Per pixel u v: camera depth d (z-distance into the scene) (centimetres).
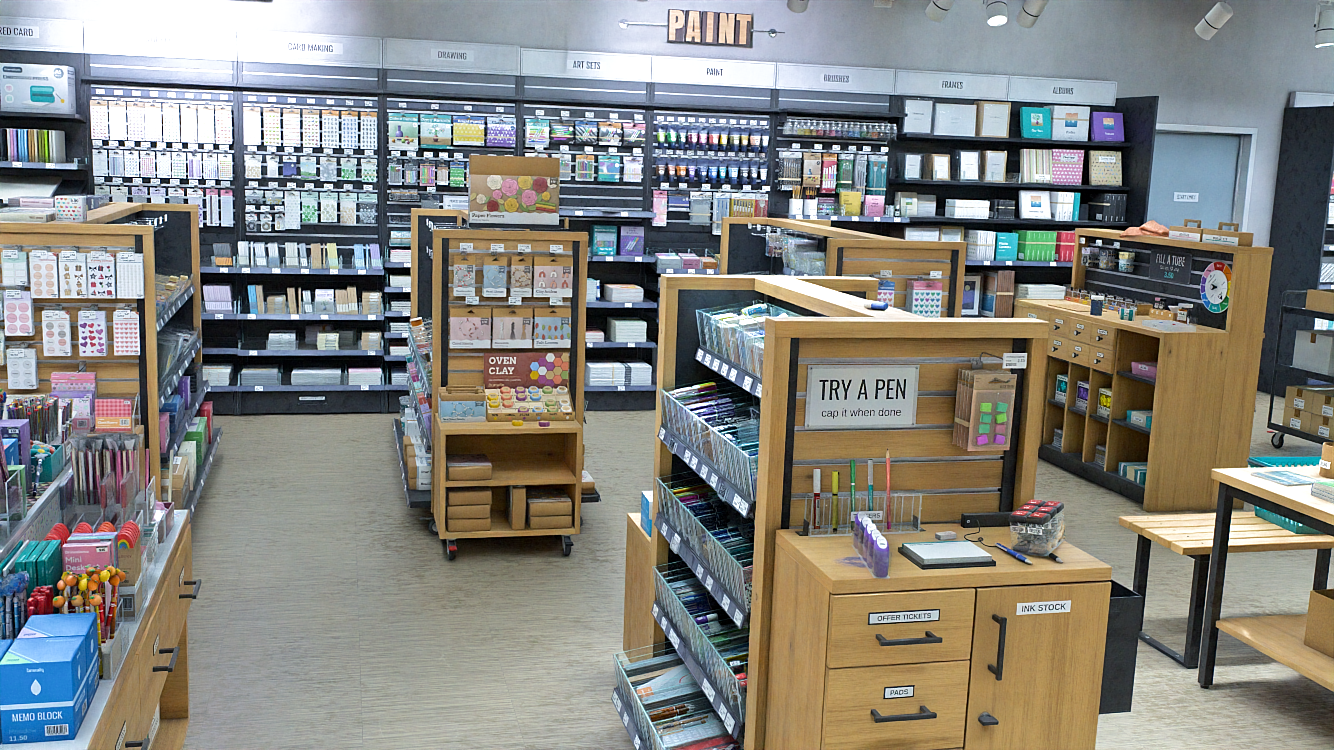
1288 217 1010.5
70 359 506.9
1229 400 658.4
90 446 303.9
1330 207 1022.2
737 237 764.5
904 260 595.4
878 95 924.3
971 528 282.5
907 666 250.6
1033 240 932.0
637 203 895.2
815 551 261.6
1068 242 939.0
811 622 255.3
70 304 504.8
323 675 417.5
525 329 560.1
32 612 233.7
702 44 894.4
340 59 830.8
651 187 895.2
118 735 237.4
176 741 343.8
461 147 859.9
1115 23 967.2
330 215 836.3
